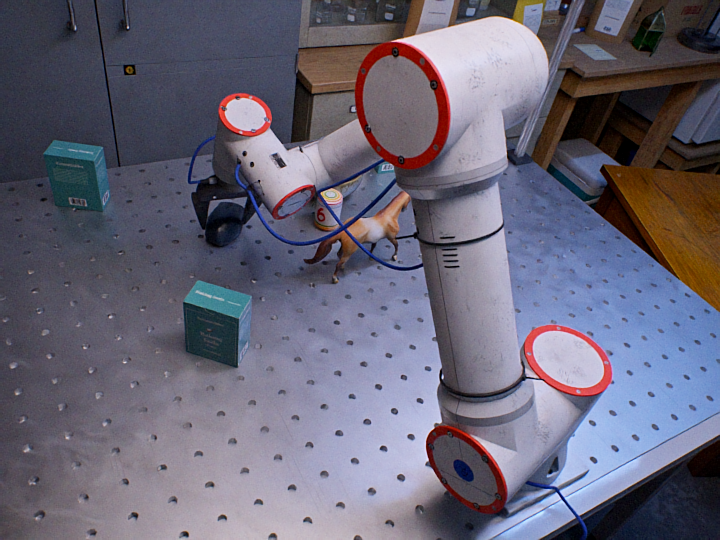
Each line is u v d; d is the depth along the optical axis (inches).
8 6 44.75
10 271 40.89
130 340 38.17
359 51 67.45
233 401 36.02
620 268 51.89
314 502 32.19
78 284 40.96
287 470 33.30
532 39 23.36
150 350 37.84
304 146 36.94
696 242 84.00
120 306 40.10
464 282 24.03
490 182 22.69
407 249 49.29
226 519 31.18
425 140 21.33
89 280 41.38
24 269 41.22
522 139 61.75
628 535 67.63
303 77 61.08
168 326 39.48
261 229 48.27
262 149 35.14
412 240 50.27
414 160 22.10
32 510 29.74
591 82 79.17
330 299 43.63
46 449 32.11
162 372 36.77
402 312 43.80
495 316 24.74
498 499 26.59
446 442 27.74
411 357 40.75
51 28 47.00
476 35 21.94
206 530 30.27
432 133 20.97
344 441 35.19
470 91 20.74
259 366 38.22
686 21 90.43
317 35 65.17
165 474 32.07
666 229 85.30
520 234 53.32
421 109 20.90
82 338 37.73
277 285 43.85
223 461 33.11
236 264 44.81
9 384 34.61
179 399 35.98
